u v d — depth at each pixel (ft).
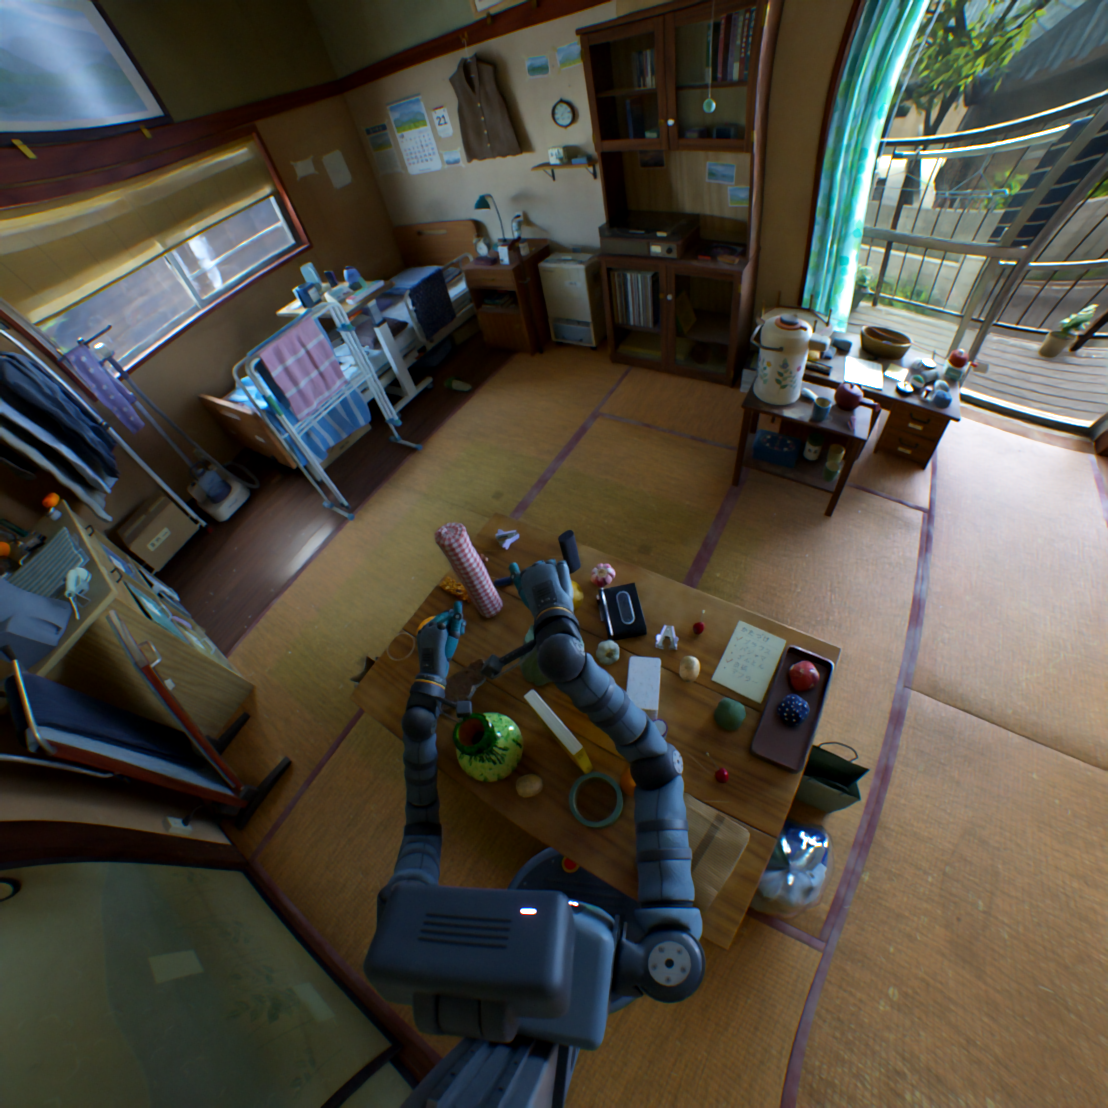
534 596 2.246
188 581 7.789
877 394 5.786
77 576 4.142
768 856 2.195
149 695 4.755
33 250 5.441
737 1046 3.015
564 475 7.471
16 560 5.004
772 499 6.425
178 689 5.090
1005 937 3.050
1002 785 3.658
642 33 4.524
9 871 2.546
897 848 3.625
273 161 7.533
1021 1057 2.752
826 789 3.532
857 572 5.479
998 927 3.088
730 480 6.776
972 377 7.246
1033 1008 2.849
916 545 5.504
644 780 2.096
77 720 3.296
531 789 2.544
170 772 4.016
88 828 3.160
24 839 2.698
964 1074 2.737
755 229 6.185
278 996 3.063
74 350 5.544
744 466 6.301
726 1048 3.023
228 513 8.435
